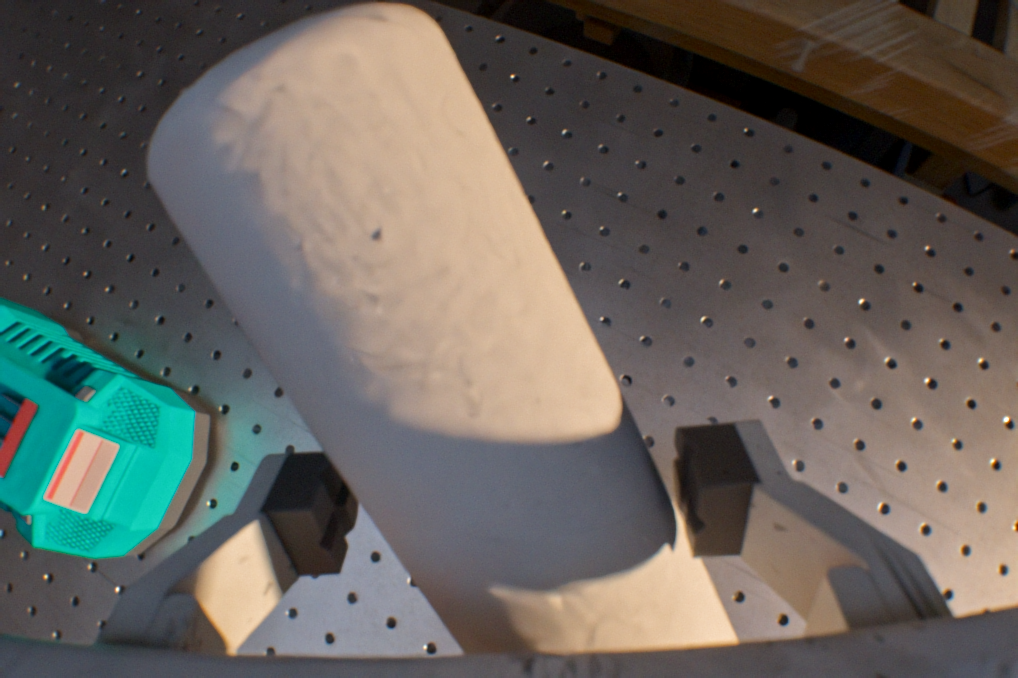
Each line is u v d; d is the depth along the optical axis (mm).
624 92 360
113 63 424
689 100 353
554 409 83
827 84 332
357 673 61
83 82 425
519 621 89
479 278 77
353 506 114
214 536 91
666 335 319
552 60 372
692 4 332
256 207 70
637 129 352
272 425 334
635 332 321
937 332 301
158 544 324
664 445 305
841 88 329
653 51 836
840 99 397
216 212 72
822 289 323
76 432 262
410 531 88
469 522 83
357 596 316
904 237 316
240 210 71
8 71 443
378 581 305
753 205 331
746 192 334
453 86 79
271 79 65
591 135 355
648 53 850
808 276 317
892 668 52
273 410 336
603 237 337
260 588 97
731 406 305
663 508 99
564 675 58
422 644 295
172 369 351
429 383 76
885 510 287
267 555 97
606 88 362
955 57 290
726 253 326
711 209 334
